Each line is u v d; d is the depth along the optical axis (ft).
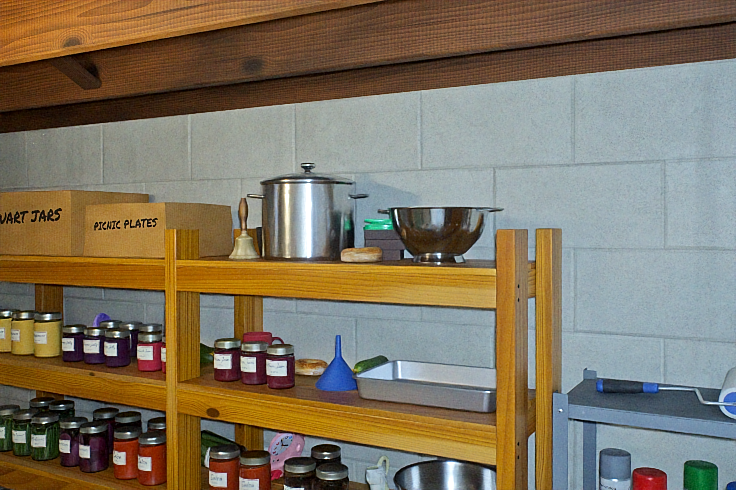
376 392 5.376
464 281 4.804
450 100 6.163
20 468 7.071
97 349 6.837
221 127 7.377
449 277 4.856
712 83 5.187
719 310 5.189
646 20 4.319
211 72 5.949
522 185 5.870
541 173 5.793
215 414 5.865
